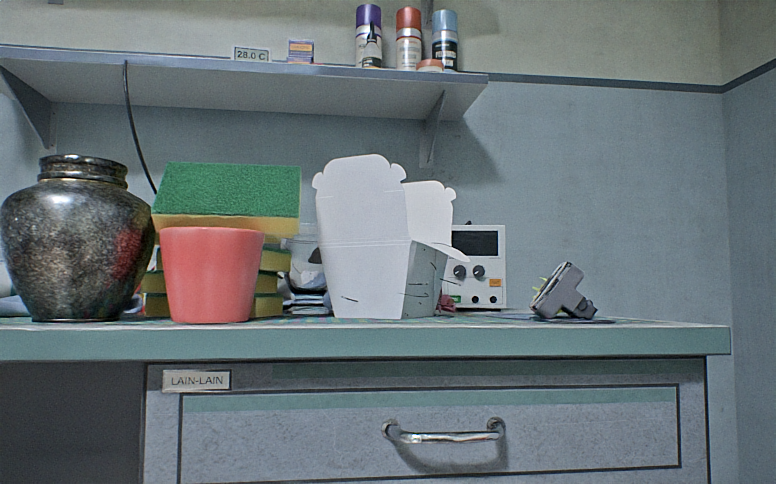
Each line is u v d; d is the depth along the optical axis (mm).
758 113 1356
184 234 565
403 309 669
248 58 1213
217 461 556
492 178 1380
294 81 1131
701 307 1424
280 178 656
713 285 1433
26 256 548
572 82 1428
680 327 597
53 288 556
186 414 556
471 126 1384
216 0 1328
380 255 673
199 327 537
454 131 1378
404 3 1388
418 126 1367
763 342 1329
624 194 1421
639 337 589
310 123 1333
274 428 566
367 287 685
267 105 1277
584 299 666
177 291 574
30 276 553
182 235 565
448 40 1293
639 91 1450
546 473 597
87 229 556
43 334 515
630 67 1452
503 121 1396
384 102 1249
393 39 1377
